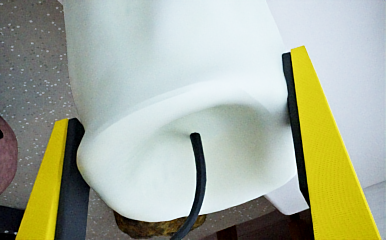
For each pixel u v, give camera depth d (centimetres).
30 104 42.3
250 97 13.0
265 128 13.9
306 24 28.7
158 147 14.6
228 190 15.5
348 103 33.6
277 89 13.3
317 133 12.5
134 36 13.7
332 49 30.2
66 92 41.9
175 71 12.9
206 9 13.5
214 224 58.0
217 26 13.4
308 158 12.2
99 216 54.3
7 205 51.1
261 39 13.8
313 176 11.9
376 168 38.9
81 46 14.8
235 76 12.8
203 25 13.3
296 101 13.3
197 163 14.0
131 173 14.3
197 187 13.8
